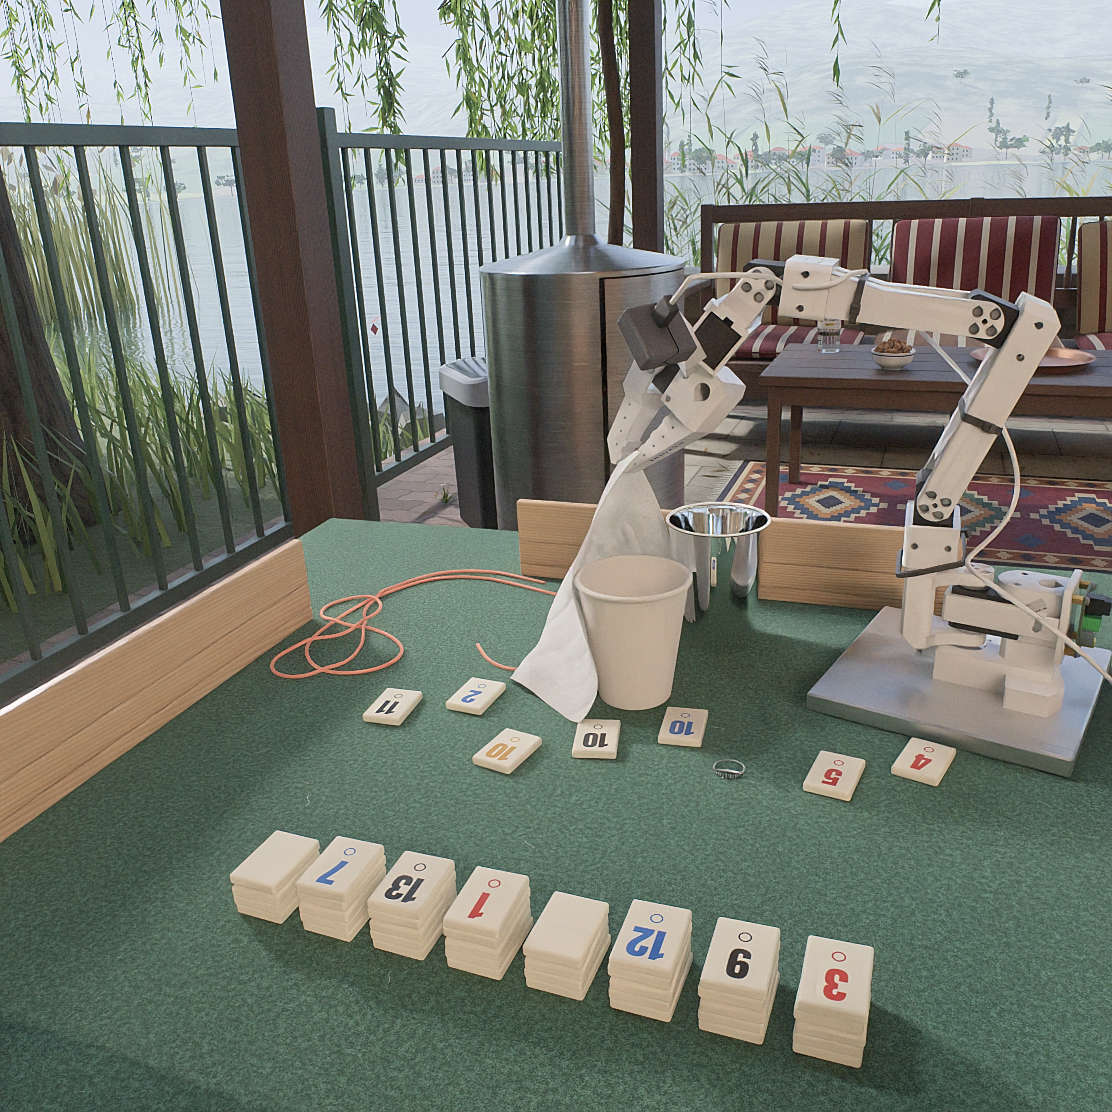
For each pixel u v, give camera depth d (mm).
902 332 3627
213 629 727
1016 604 597
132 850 556
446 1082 403
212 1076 409
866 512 2968
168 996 452
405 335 3123
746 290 620
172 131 2097
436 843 552
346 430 1872
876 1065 401
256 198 1682
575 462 2033
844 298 602
